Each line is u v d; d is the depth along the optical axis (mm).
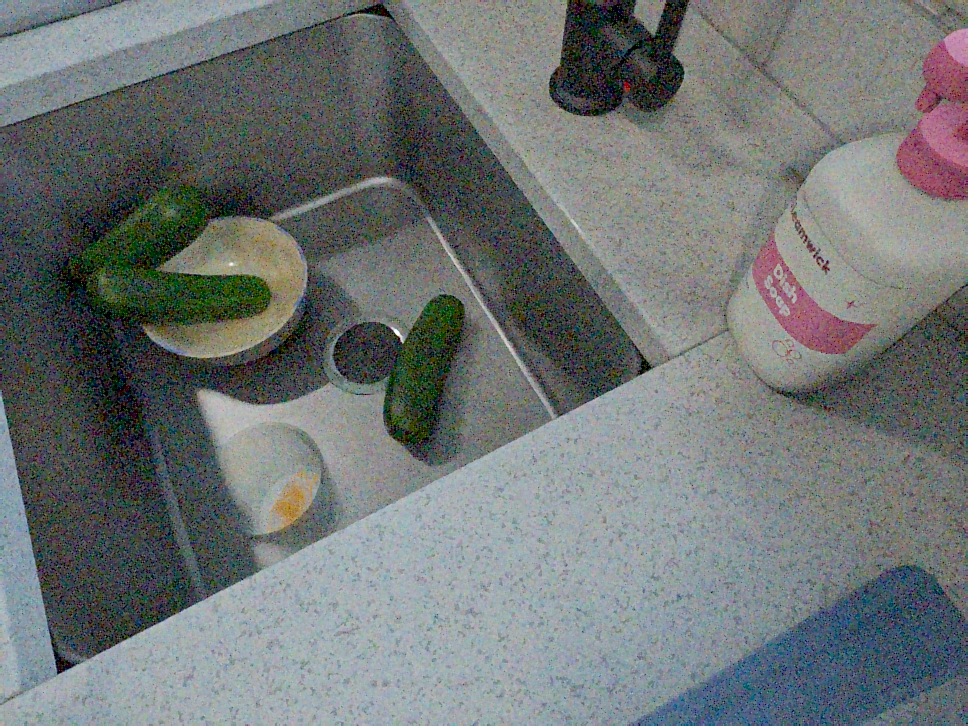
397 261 635
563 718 266
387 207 668
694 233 384
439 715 267
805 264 271
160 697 270
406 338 555
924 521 303
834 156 256
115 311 496
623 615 285
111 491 443
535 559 296
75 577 355
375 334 596
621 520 304
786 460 318
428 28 474
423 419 510
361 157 656
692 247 379
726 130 424
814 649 251
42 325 465
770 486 312
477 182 512
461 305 574
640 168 409
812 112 375
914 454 319
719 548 298
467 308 609
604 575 293
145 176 557
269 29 508
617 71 376
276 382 574
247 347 519
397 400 512
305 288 547
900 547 298
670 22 334
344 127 618
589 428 326
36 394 410
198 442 547
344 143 632
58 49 465
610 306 390
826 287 263
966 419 328
